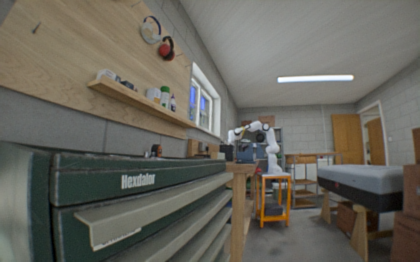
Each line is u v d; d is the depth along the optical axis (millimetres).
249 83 3174
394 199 746
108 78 545
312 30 1585
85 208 130
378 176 861
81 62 509
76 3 442
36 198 97
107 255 140
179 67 1326
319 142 3923
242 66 2564
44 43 360
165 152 1129
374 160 3852
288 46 1950
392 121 2241
